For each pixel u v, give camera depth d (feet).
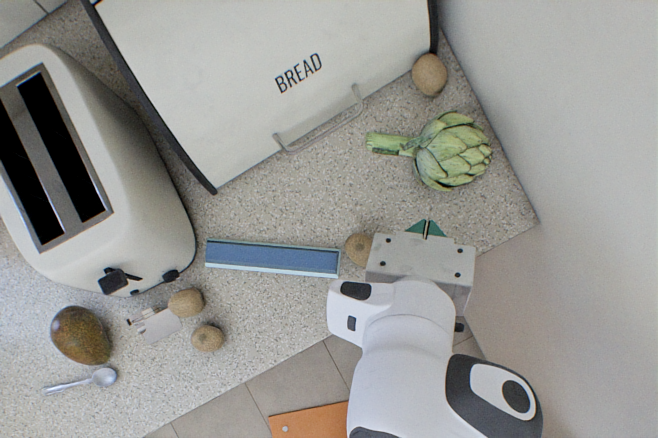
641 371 2.066
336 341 5.410
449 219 2.312
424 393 1.390
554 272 2.409
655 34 1.164
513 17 1.673
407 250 1.788
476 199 2.289
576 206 1.899
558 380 3.210
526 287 2.901
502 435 1.415
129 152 1.994
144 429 2.592
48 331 2.604
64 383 2.621
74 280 1.985
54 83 1.839
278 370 5.517
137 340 2.550
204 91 1.957
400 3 1.921
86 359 2.429
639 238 1.620
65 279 1.961
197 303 2.369
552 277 2.463
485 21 1.856
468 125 2.053
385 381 1.401
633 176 1.494
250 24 1.853
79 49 2.444
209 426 5.675
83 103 1.835
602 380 2.513
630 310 1.904
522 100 1.887
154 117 1.966
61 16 2.439
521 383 1.489
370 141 2.110
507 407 1.418
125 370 2.573
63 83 1.836
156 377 2.557
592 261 1.995
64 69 1.831
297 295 2.430
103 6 1.824
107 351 2.485
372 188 2.340
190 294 2.349
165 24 1.831
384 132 2.310
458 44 2.165
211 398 2.532
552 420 3.870
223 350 2.501
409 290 1.587
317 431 5.488
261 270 2.428
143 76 1.896
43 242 1.923
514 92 1.914
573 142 1.704
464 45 2.116
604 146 1.554
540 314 2.905
